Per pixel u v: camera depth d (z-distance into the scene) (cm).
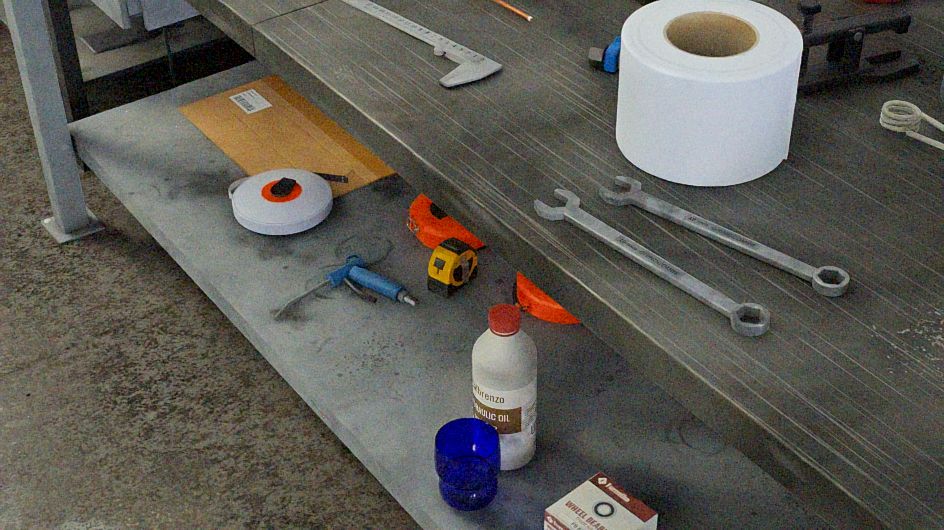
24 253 265.2
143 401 232.9
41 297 254.7
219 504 214.7
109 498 216.0
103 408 231.7
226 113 264.0
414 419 199.6
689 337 108.0
